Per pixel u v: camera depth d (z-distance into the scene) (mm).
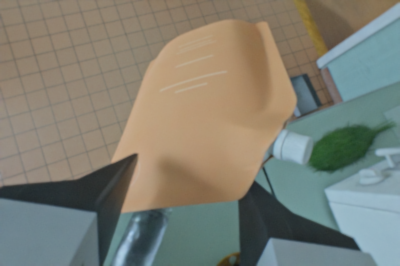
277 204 111
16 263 64
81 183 99
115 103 1345
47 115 1267
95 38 1394
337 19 1752
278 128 133
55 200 86
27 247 68
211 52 198
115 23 1434
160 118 171
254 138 133
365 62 1338
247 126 140
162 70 211
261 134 133
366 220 448
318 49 1664
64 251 69
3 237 69
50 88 1296
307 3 1729
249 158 130
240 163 131
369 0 1844
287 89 161
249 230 109
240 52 190
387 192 399
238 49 193
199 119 155
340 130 585
